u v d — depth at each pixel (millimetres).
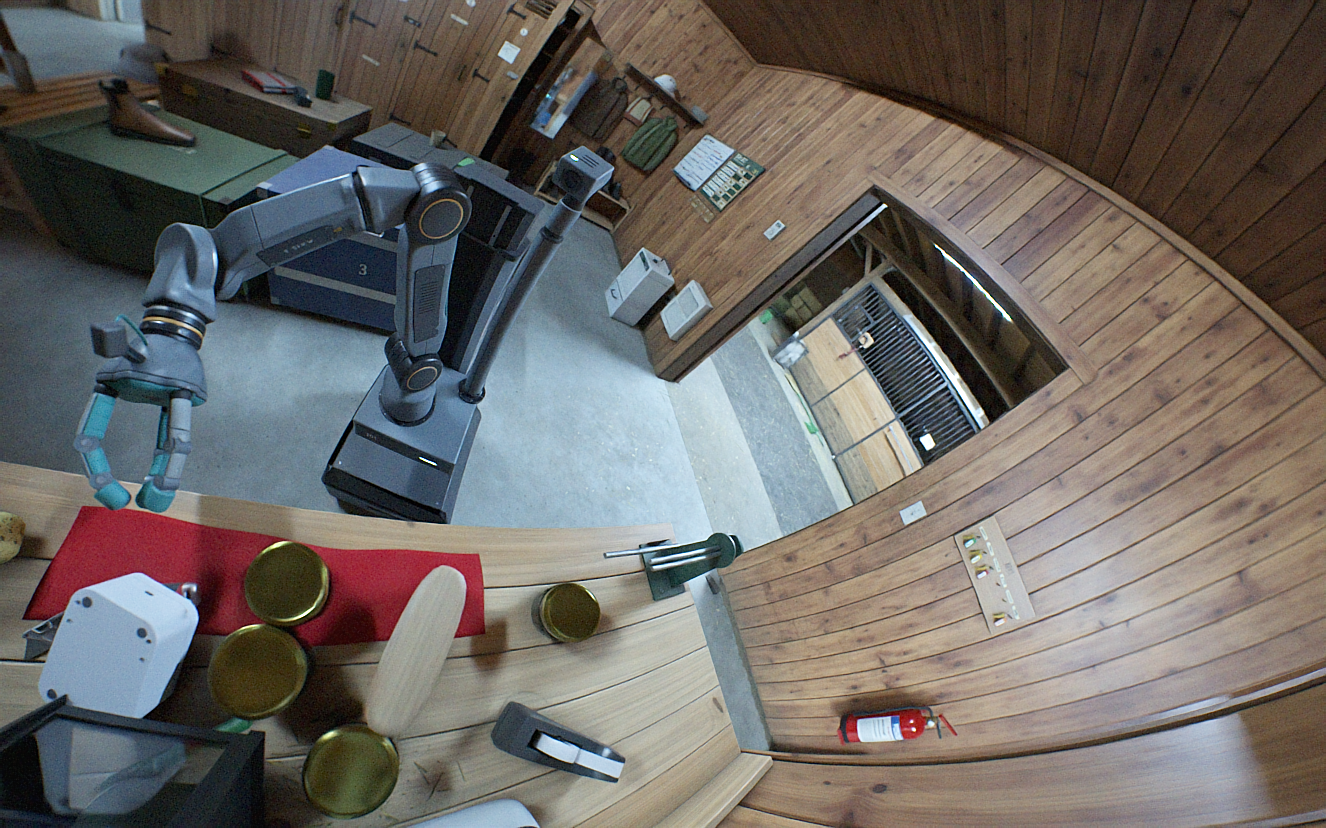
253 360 671
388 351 539
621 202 3552
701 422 2675
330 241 248
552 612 341
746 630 1573
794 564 1495
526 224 586
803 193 1849
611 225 3842
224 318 606
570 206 495
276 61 799
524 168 2892
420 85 1535
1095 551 508
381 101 1485
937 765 185
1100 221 556
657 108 2780
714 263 2388
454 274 627
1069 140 538
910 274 4114
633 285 2492
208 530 136
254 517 180
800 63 1857
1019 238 850
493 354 733
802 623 1356
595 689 343
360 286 938
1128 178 400
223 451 498
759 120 2275
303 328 883
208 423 481
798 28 1403
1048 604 584
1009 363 3062
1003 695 573
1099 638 403
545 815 186
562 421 1733
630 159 3235
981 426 3039
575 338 2205
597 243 3394
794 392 5172
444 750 184
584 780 240
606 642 405
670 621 498
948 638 830
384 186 247
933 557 1001
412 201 291
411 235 324
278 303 776
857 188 1526
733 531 2148
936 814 125
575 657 361
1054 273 736
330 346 962
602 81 2345
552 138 2800
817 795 228
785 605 1458
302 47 838
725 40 2165
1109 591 430
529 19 1354
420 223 317
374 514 834
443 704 219
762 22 1607
